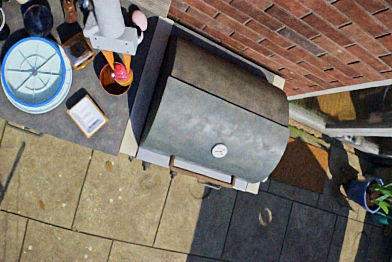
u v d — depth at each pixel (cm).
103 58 117.7
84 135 115.4
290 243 268.5
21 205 180.5
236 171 128.8
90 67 115.8
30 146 182.7
